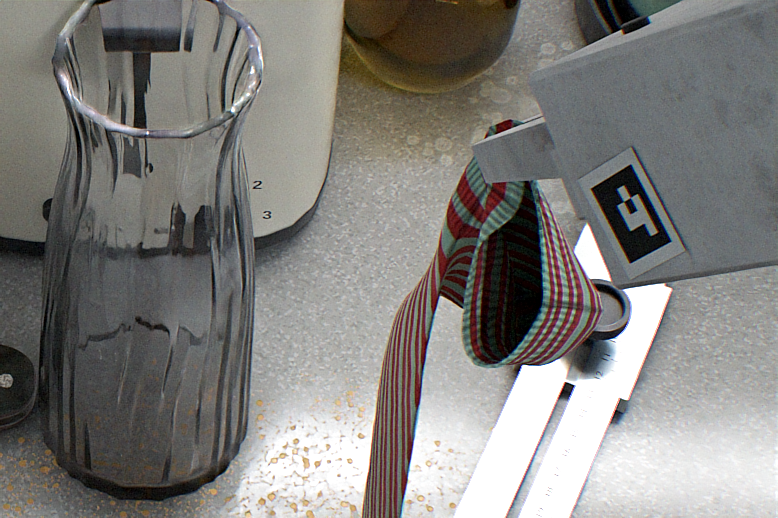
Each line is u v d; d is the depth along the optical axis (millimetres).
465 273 650
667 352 908
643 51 415
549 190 961
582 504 866
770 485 868
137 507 872
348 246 945
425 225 951
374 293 930
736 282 929
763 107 390
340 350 913
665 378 900
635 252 443
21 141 885
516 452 872
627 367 894
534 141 542
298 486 875
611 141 436
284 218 926
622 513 863
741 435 883
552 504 857
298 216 932
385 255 942
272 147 887
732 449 879
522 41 1013
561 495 859
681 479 871
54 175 897
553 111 449
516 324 683
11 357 897
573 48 1010
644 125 424
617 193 440
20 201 912
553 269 589
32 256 946
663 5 957
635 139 428
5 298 933
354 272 937
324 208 958
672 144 418
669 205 427
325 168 938
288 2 830
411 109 990
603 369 894
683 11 434
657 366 904
